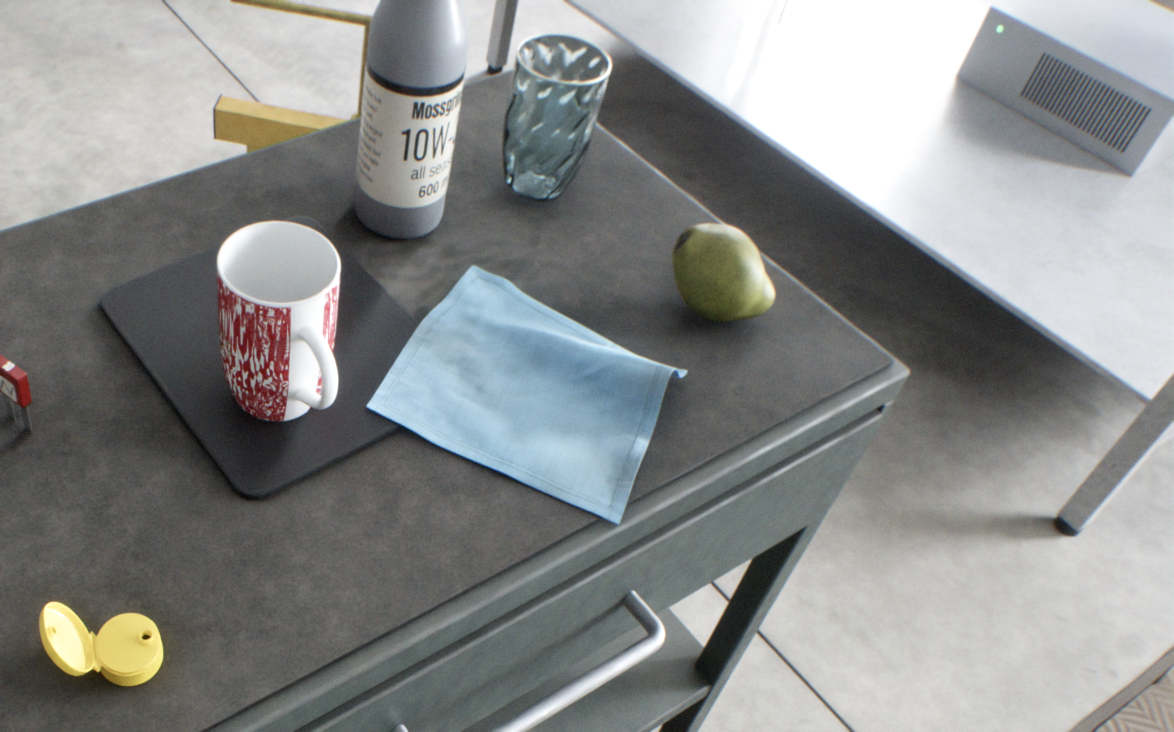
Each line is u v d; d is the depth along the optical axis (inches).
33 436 26.99
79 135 96.57
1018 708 62.45
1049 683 63.61
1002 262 73.18
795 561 36.00
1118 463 66.37
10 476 26.13
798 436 28.55
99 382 28.31
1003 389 79.81
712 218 34.05
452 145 31.21
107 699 22.37
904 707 62.20
